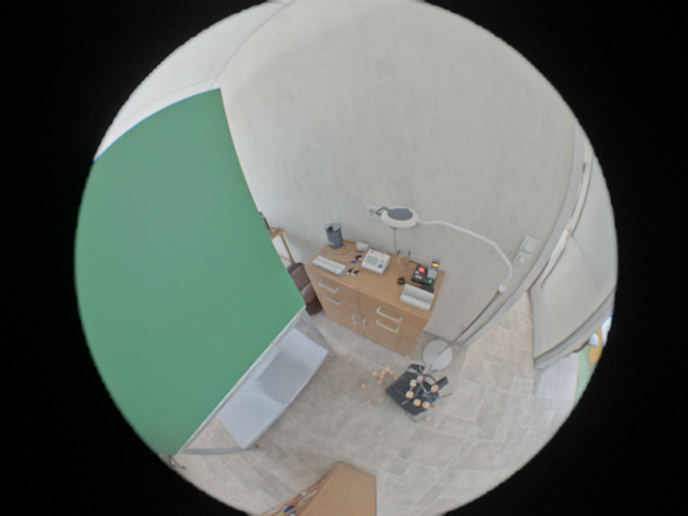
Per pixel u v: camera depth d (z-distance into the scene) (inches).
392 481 15.53
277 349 45.44
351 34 8.66
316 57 14.57
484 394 29.95
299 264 66.67
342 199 38.49
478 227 23.48
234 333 17.29
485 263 26.30
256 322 20.27
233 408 30.58
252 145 41.55
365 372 46.92
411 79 13.13
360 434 31.27
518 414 16.46
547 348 22.71
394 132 21.67
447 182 22.46
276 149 38.00
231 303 16.32
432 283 31.05
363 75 15.69
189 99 4.56
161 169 6.07
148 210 6.27
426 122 17.60
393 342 42.83
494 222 20.79
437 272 32.13
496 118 10.25
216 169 10.67
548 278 35.79
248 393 35.41
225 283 15.19
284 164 40.59
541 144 7.11
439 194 24.75
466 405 29.88
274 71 18.99
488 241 18.14
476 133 14.09
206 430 24.77
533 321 39.41
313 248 61.26
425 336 52.22
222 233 13.55
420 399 25.82
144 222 6.19
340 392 42.76
